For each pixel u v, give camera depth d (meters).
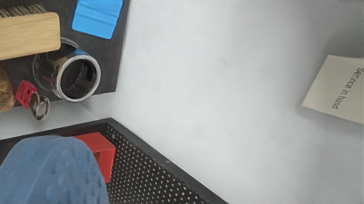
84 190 0.063
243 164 0.474
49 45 0.492
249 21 0.434
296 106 0.401
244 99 0.456
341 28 0.359
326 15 0.367
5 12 0.501
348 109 0.343
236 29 0.451
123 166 0.701
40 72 0.549
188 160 0.567
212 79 0.496
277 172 0.434
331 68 0.348
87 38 0.603
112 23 0.609
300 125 0.401
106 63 0.655
